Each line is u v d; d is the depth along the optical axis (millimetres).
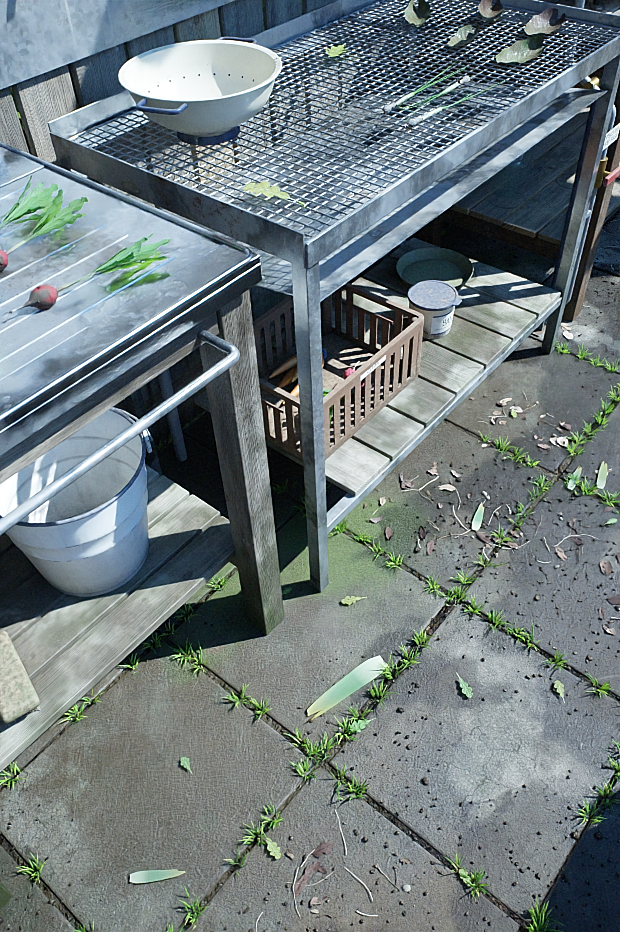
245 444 1230
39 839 1360
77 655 1335
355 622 1644
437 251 2207
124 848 1345
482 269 2174
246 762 1443
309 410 1314
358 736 1471
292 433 1644
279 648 1607
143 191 1250
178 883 1304
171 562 1466
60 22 1307
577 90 1740
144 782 1423
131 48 1446
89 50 1371
